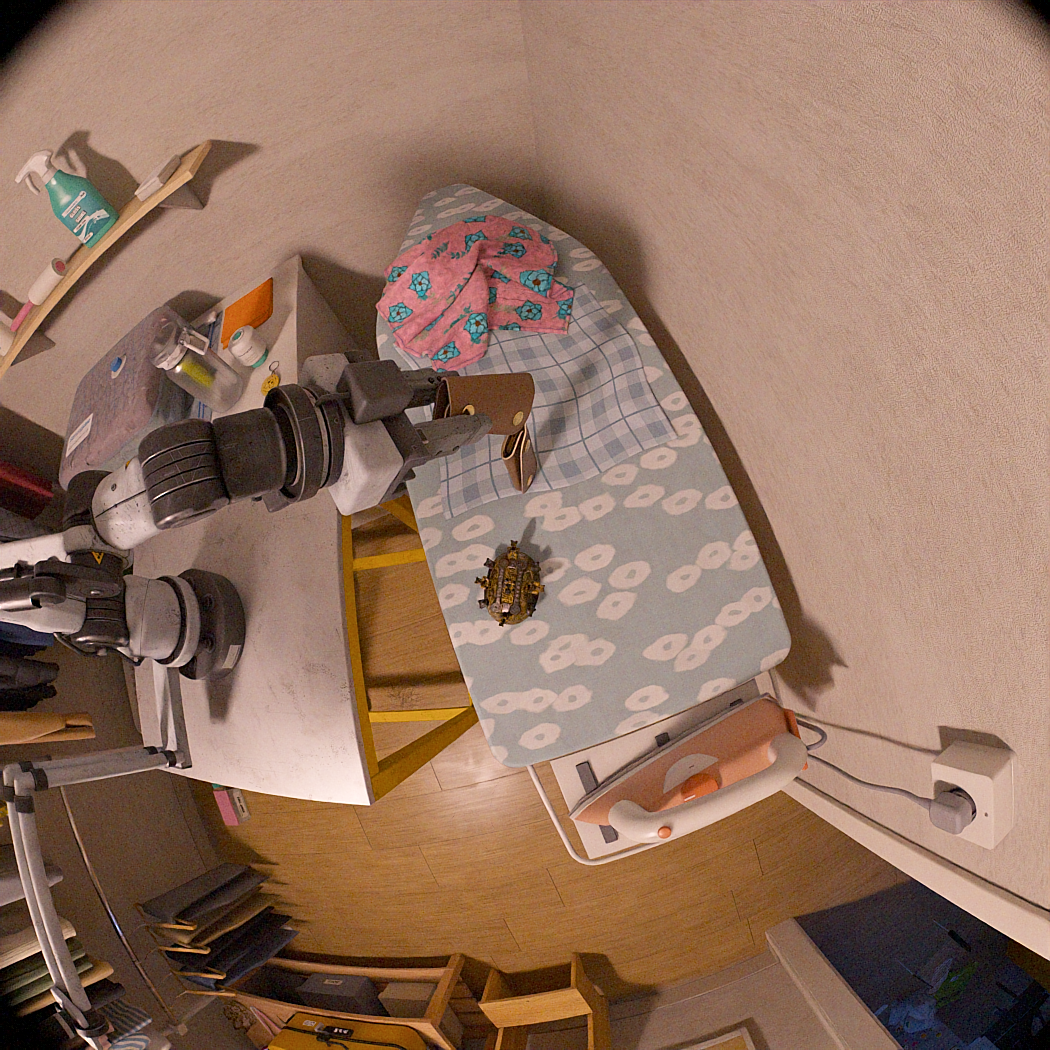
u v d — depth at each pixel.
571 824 1.193
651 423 0.545
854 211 0.201
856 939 0.894
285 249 0.775
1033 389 0.125
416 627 1.385
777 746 0.376
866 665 0.388
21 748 0.531
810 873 1.041
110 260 0.491
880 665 0.360
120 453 0.613
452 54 0.463
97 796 0.768
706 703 0.479
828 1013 0.461
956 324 0.167
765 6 0.118
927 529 0.260
